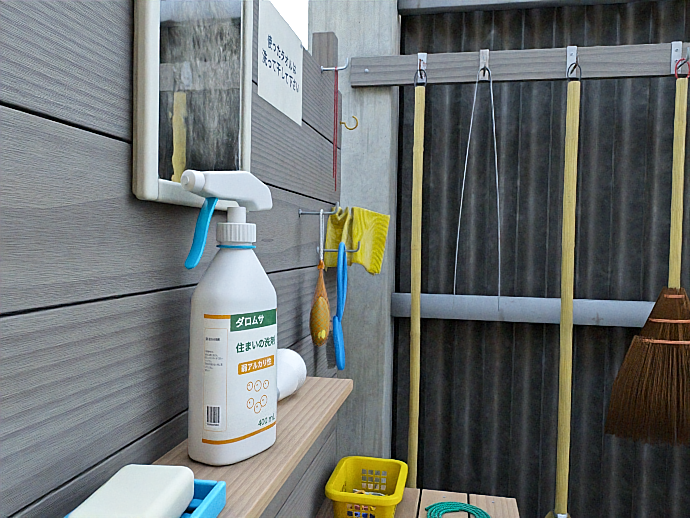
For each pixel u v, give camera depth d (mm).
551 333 1535
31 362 345
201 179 460
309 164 962
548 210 1497
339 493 1027
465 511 1117
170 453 506
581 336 1519
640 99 1461
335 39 1186
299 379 679
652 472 1498
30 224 341
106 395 419
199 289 484
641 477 1510
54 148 359
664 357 1268
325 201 1090
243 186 499
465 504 1140
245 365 486
